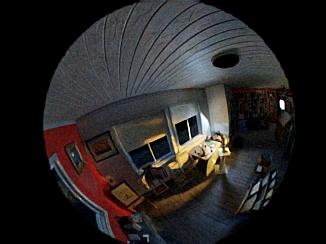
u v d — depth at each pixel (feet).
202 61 1.855
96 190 1.940
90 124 3.321
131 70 1.611
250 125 10.382
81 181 1.239
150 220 2.262
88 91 1.333
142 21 0.279
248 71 2.032
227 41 0.626
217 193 4.133
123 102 4.453
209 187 5.122
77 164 1.595
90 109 2.868
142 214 2.221
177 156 6.652
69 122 1.800
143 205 4.416
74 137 2.144
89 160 3.024
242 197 2.251
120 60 1.014
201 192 4.929
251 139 8.037
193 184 6.123
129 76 1.906
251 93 11.000
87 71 0.662
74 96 0.934
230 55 1.085
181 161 6.707
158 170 5.007
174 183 6.861
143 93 4.930
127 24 0.243
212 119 9.738
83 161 2.242
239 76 3.362
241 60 1.244
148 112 5.465
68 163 0.931
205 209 3.100
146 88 3.987
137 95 4.901
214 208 2.842
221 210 2.333
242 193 2.615
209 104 9.346
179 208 3.889
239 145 8.493
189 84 5.568
